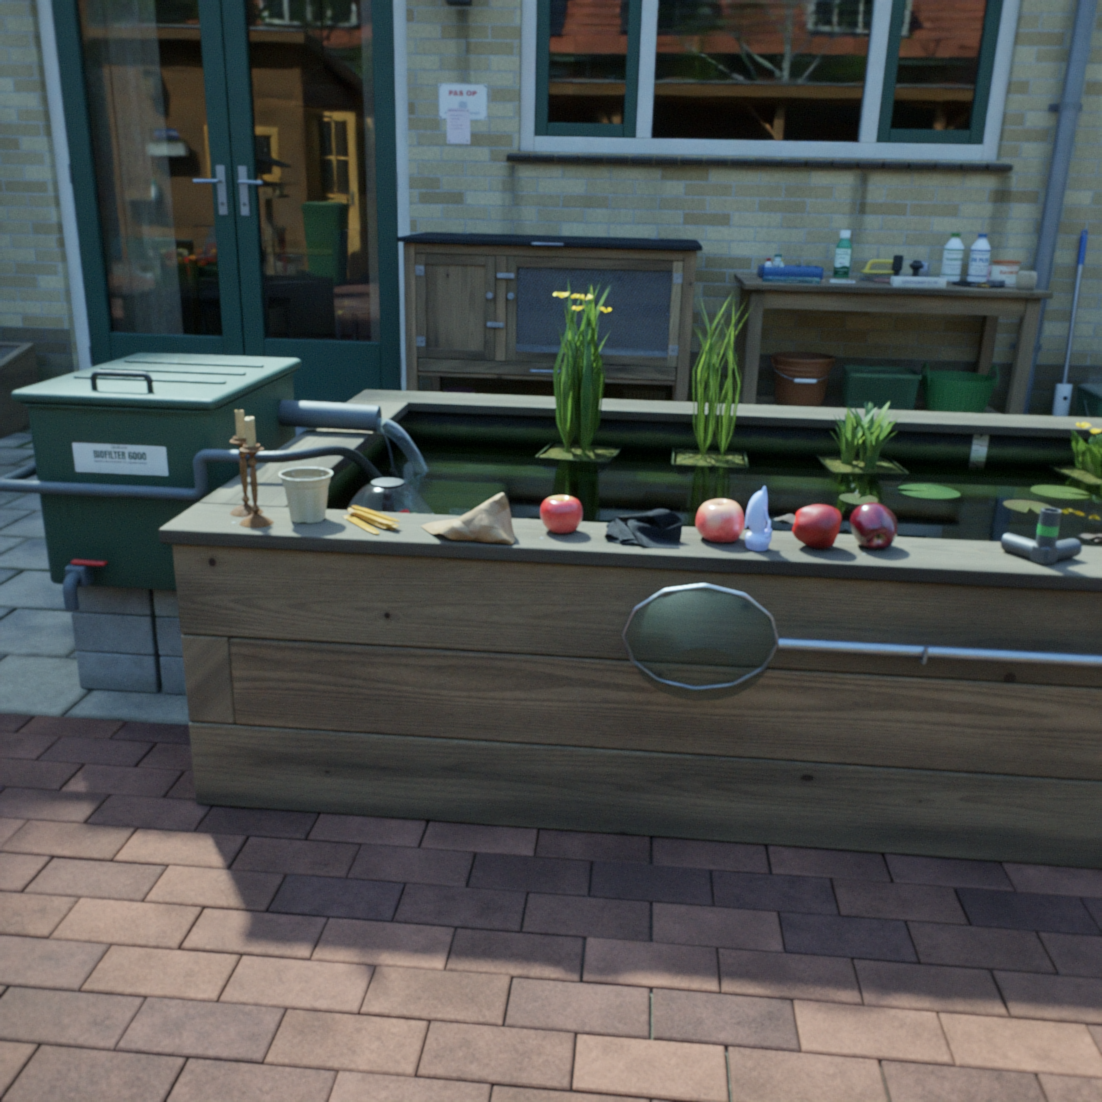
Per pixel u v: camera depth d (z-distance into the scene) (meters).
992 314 4.332
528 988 1.614
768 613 1.785
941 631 1.820
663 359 4.488
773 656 1.862
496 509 1.846
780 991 1.620
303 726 1.989
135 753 2.250
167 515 2.281
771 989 1.624
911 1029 1.554
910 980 1.652
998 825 1.924
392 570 1.875
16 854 1.904
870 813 1.940
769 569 1.797
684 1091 1.436
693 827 1.982
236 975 1.627
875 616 1.822
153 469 2.251
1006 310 4.323
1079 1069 1.490
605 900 1.819
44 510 2.306
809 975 1.655
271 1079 1.439
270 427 2.566
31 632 2.840
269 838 1.970
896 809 1.933
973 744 1.880
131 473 2.258
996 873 1.919
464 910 1.784
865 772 1.915
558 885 1.856
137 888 1.821
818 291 4.327
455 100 4.801
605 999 1.595
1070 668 1.820
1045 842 1.927
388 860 1.912
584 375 2.795
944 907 1.823
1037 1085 1.460
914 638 1.828
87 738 2.306
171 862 1.893
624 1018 1.560
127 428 2.228
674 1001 1.594
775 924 1.771
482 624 1.892
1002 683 1.842
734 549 1.840
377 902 1.800
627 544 1.847
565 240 4.448
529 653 1.904
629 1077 1.455
